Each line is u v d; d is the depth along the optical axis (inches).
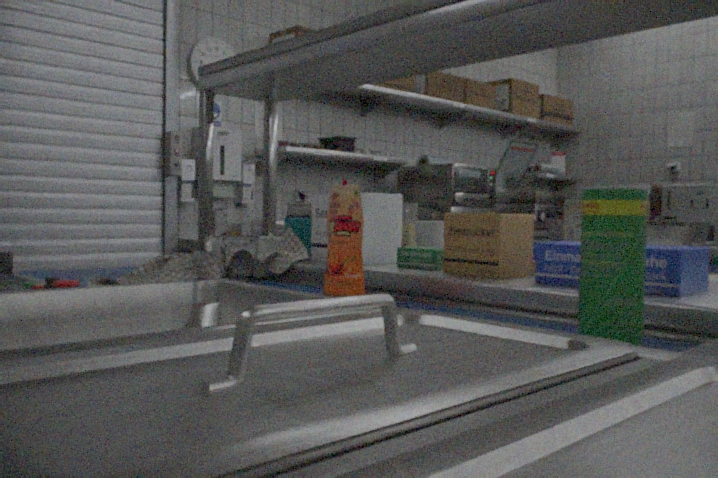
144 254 138.10
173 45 139.71
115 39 132.07
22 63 120.45
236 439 8.45
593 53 240.64
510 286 39.00
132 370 12.00
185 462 7.09
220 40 148.97
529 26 41.97
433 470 6.99
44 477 6.63
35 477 6.63
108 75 131.59
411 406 9.31
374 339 15.39
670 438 8.78
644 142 227.22
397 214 55.05
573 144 246.98
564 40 45.14
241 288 25.17
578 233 56.43
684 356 13.05
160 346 13.14
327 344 14.70
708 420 9.60
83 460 7.66
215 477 6.86
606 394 10.13
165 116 139.29
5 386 10.78
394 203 54.76
